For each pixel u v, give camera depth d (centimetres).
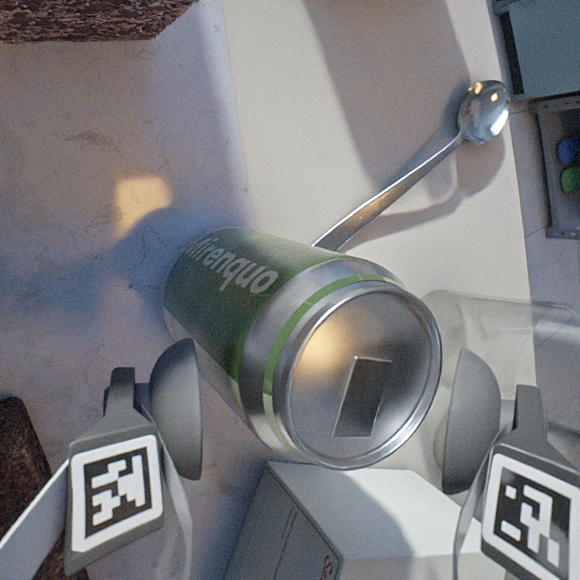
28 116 19.2
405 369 12.9
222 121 23.8
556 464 7.8
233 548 19.8
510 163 35.0
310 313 12.0
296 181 25.7
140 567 17.9
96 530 7.7
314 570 15.9
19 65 19.3
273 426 11.1
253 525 19.6
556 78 131.2
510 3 142.7
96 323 19.2
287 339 11.6
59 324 18.4
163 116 22.4
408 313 13.3
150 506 8.4
